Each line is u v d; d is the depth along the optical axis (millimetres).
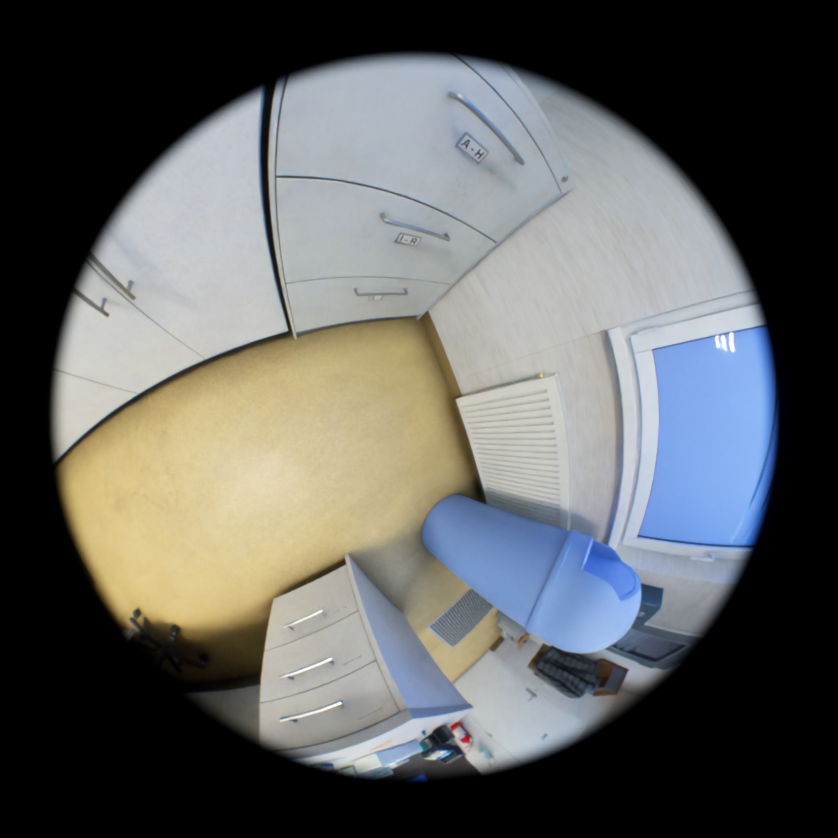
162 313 137
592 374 420
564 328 446
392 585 778
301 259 306
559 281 383
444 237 368
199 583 262
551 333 494
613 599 151
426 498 957
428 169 163
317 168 107
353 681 141
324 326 721
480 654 1184
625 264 188
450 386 1081
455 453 1095
